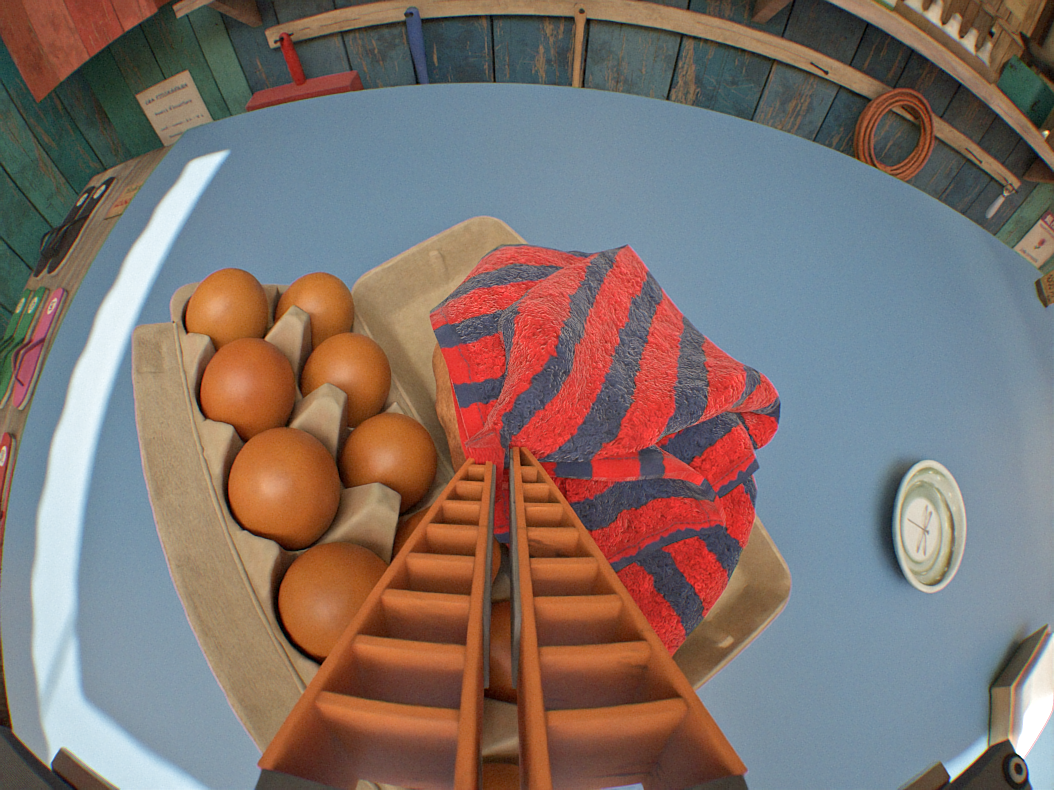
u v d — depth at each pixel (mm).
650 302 215
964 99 380
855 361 267
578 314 170
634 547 174
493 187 328
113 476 228
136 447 239
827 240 317
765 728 172
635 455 163
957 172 549
